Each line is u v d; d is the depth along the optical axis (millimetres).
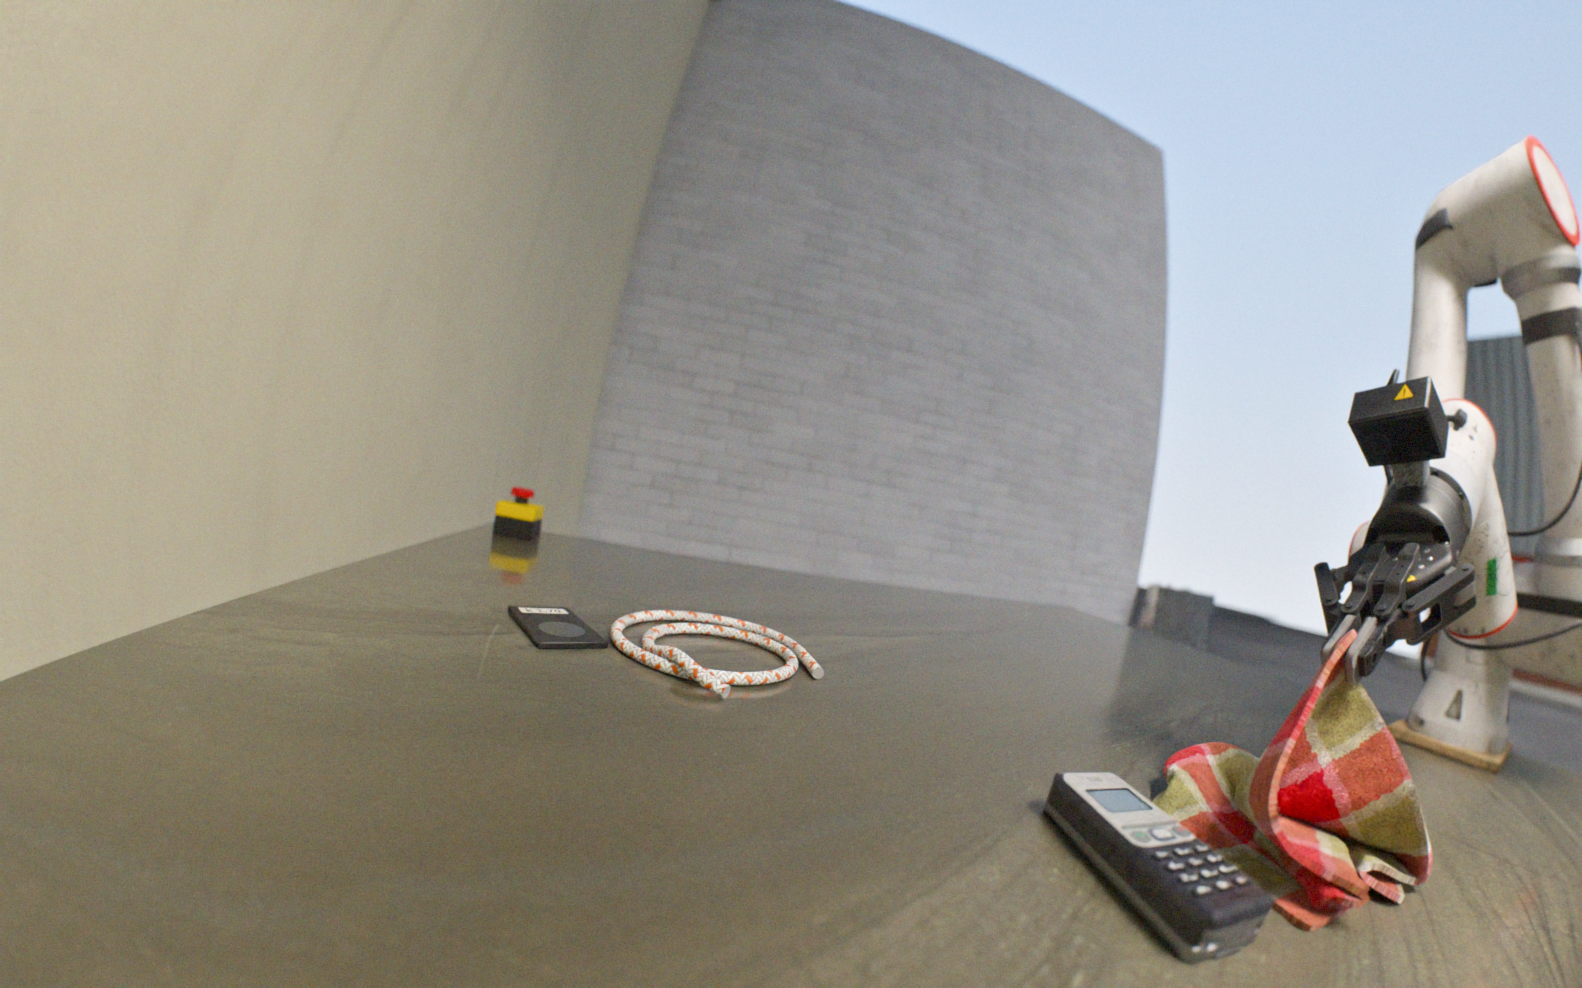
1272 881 175
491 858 163
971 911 182
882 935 165
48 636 153
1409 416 214
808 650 547
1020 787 298
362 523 672
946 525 3100
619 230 2183
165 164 199
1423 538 215
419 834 161
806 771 292
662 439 2761
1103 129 3252
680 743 298
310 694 222
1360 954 108
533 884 157
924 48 2940
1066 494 3266
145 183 187
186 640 207
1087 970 143
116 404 218
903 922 173
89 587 200
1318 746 210
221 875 93
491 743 244
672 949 144
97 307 178
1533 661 218
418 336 746
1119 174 3288
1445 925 96
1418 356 341
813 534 2944
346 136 419
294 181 366
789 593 850
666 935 150
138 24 106
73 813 64
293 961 82
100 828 70
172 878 78
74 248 140
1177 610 3212
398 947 107
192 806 110
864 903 183
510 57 725
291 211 379
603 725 298
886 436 3000
